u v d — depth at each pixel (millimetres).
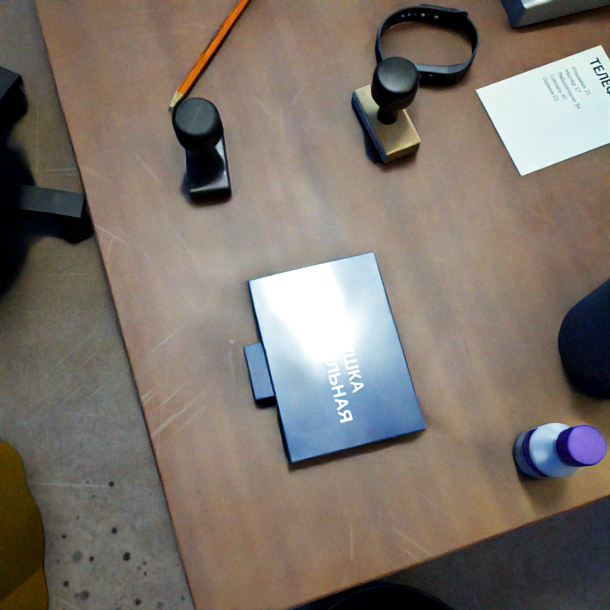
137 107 510
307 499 439
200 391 456
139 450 1179
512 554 1141
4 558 968
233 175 497
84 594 1118
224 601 422
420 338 467
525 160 501
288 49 525
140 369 459
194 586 424
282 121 509
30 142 1328
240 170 498
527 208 493
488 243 485
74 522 1147
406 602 1117
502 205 493
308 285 459
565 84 518
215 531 433
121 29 528
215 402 454
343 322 452
